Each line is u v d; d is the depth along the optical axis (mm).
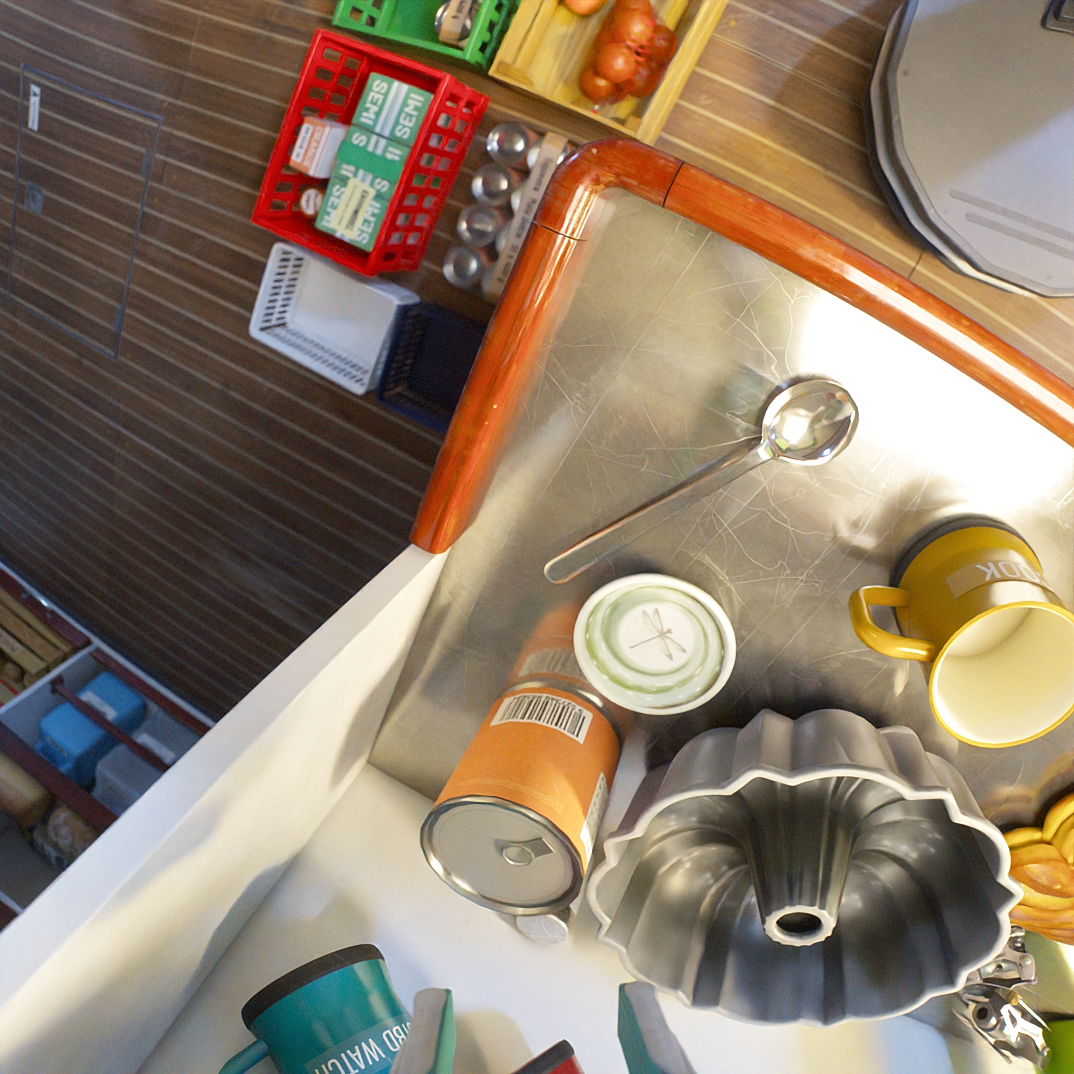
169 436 1620
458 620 465
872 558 370
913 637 334
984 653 364
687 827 472
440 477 386
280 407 1493
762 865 404
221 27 1166
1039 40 670
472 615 460
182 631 1895
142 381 1577
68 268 1509
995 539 324
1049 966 453
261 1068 325
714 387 359
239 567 1721
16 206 1479
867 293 287
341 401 1444
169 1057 309
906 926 418
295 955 394
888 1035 495
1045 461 320
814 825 403
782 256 293
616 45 917
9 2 1259
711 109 1028
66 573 1976
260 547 1672
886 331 321
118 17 1208
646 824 364
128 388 1599
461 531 432
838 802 415
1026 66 684
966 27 686
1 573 1952
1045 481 324
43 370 1668
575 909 471
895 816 423
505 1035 402
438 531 401
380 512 1529
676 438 376
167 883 226
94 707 1863
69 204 1432
